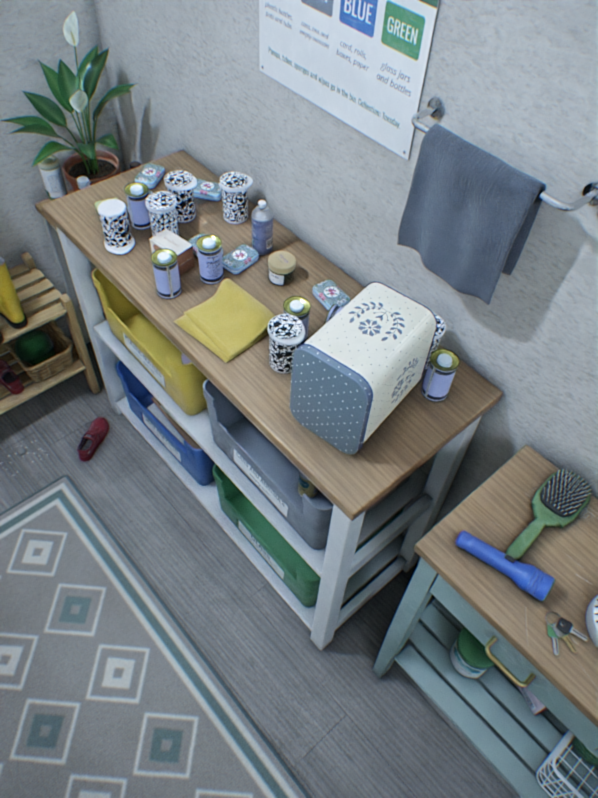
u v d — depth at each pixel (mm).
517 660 1083
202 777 1539
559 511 1154
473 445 1437
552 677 997
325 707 1652
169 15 1493
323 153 1325
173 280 1355
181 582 1840
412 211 1098
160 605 1791
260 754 1575
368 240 1355
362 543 1632
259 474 1469
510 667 1114
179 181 1486
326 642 1716
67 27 1575
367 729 1625
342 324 1081
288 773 1552
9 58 1670
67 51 1759
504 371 1243
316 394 1090
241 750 1578
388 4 1018
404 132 1126
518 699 1503
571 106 882
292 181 1454
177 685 1664
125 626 1751
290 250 1509
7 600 1780
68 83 1718
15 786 1510
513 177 921
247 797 1518
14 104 1751
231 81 1439
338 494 1108
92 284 1761
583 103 868
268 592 1834
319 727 1623
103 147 2014
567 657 1013
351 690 1681
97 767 1542
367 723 1633
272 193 1539
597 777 1405
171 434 2062
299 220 1510
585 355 1077
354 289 1435
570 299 1043
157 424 1944
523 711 1487
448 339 1320
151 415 1961
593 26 810
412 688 1690
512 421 1298
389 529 1501
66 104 1719
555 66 871
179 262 1408
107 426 2143
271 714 1636
